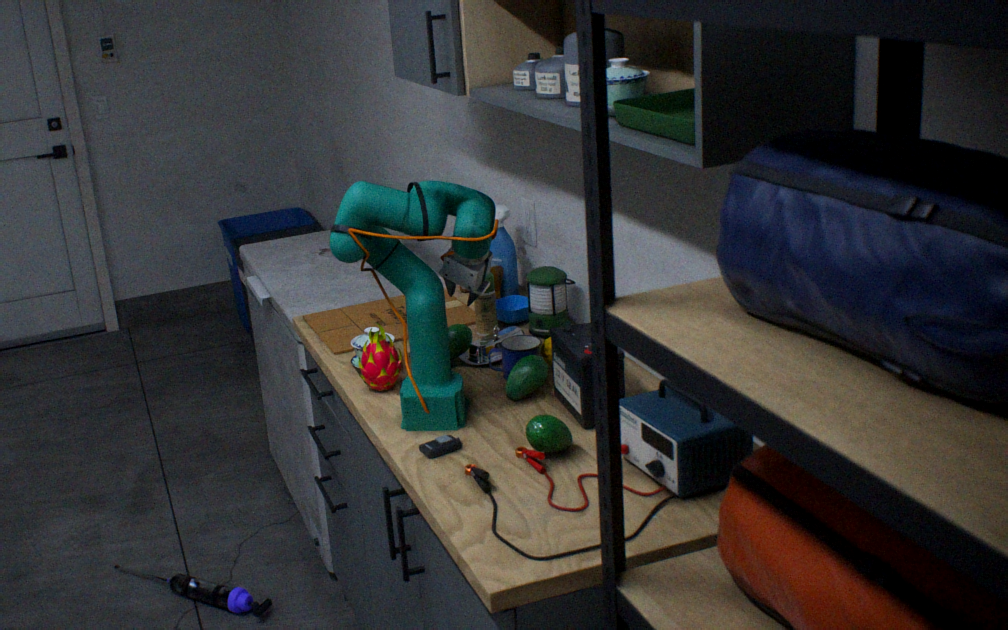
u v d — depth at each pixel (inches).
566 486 75.37
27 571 138.72
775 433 42.99
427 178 141.74
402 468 80.42
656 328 52.46
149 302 224.73
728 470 72.22
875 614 46.76
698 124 60.47
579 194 99.21
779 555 52.66
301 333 111.08
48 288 218.94
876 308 42.62
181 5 211.14
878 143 46.57
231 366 198.27
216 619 124.47
